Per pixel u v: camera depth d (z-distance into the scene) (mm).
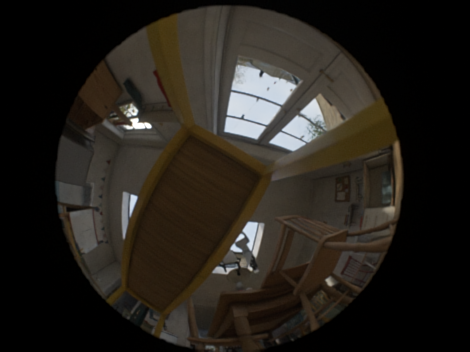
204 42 226
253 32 182
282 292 337
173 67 109
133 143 2008
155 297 237
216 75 563
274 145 1881
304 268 428
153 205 338
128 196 2193
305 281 209
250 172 396
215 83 632
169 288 278
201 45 255
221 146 356
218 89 818
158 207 340
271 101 929
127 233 267
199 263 328
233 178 386
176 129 1386
